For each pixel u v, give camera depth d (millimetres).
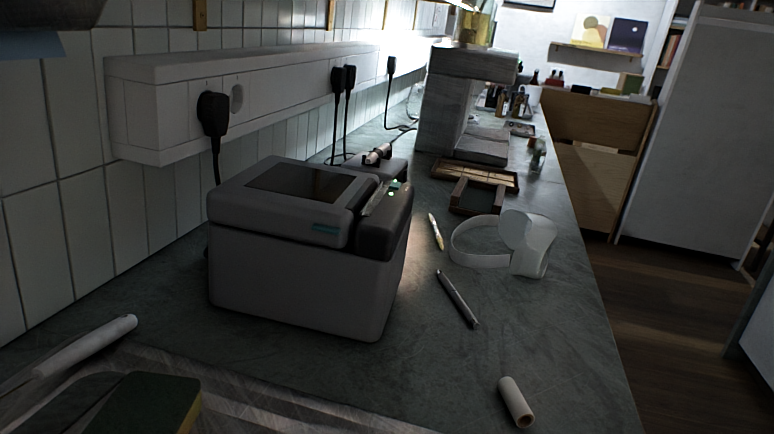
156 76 500
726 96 2886
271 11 830
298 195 530
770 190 3006
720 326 2521
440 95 1286
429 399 483
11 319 470
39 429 394
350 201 534
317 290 528
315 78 919
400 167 995
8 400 413
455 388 502
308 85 893
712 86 2885
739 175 3019
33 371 420
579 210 3340
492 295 686
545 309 670
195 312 561
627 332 2350
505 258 711
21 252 466
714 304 2738
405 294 657
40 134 458
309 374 493
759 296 2116
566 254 849
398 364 525
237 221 515
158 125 520
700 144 3011
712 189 3085
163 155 537
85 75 491
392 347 550
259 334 540
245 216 511
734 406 1951
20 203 454
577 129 3216
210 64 585
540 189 1182
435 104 1297
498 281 726
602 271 2939
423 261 753
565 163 3252
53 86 459
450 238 846
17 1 320
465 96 1334
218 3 681
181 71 536
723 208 3109
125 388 406
